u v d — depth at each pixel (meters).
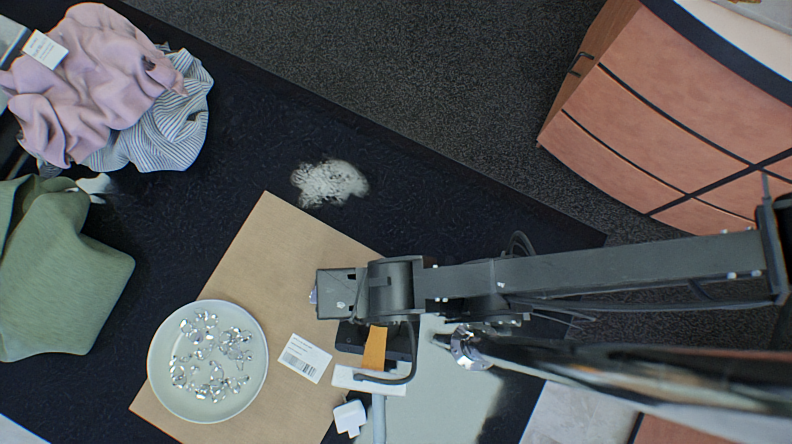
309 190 0.890
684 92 1.121
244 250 0.864
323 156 0.903
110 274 0.799
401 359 0.681
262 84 0.931
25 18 0.959
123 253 0.847
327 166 0.899
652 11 0.978
